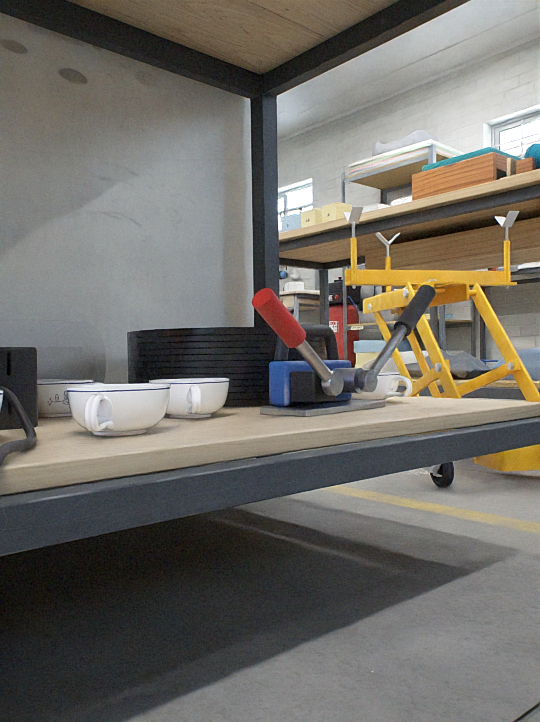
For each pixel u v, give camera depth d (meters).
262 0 1.050
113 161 1.172
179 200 1.265
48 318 1.089
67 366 0.893
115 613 0.696
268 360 0.883
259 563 0.855
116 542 0.967
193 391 0.657
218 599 0.730
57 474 0.420
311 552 0.899
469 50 4.966
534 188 2.166
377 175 5.306
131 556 0.896
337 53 1.159
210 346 0.870
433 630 0.641
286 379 0.740
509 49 4.896
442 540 0.951
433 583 0.772
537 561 0.852
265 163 1.311
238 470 0.489
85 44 1.139
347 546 0.926
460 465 1.602
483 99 5.057
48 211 1.091
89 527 0.409
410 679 0.545
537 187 2.158
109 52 1.169
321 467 0.549
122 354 1.180
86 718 0.495
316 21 1.116
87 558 0.891
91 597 0.744
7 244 1.046
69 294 1.114
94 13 1.075
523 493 1.270
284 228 3.150
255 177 1.327
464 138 5.183
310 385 0.721
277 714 0.495
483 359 5.011
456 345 5.258
